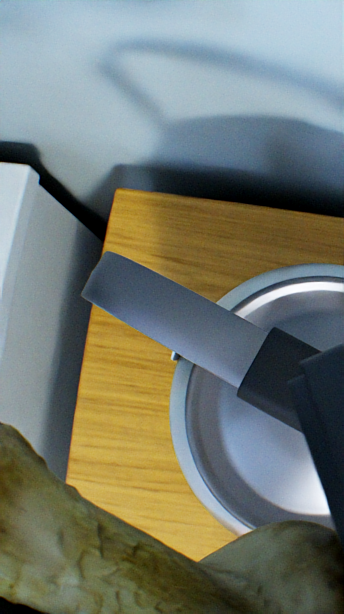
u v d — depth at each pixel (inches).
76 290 20.64
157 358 15.05
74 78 11.72
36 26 9.78
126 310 6.20
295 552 2.89
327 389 2.48
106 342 15.01
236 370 5.93
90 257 21.59
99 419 14.72
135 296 6.22
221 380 9.27
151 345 15.09
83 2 9.04
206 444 9.06
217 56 10.53
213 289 15.41
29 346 17.24
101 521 2.44
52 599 2.21
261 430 8.99
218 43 10.09
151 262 15.39
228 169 16.12
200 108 12.69
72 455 14.53
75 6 9.15
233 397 9.16
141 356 15.03
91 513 2.44
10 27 9.81
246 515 8.90
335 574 2.75
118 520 2.55
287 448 8.92
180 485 14.64
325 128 13.00
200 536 14.49
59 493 2.37
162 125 13.74
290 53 10.20
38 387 18.23
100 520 2.44
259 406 5.87
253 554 3.04
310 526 3.05
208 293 15.38
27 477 2.30
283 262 15.64
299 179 16.24
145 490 14.55
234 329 6.00
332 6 8.74
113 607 2.34
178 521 14.51
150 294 6.18
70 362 20.89
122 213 15.52
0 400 15.61
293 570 2.84
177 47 10.32
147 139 14.64
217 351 5.96
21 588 2.15
